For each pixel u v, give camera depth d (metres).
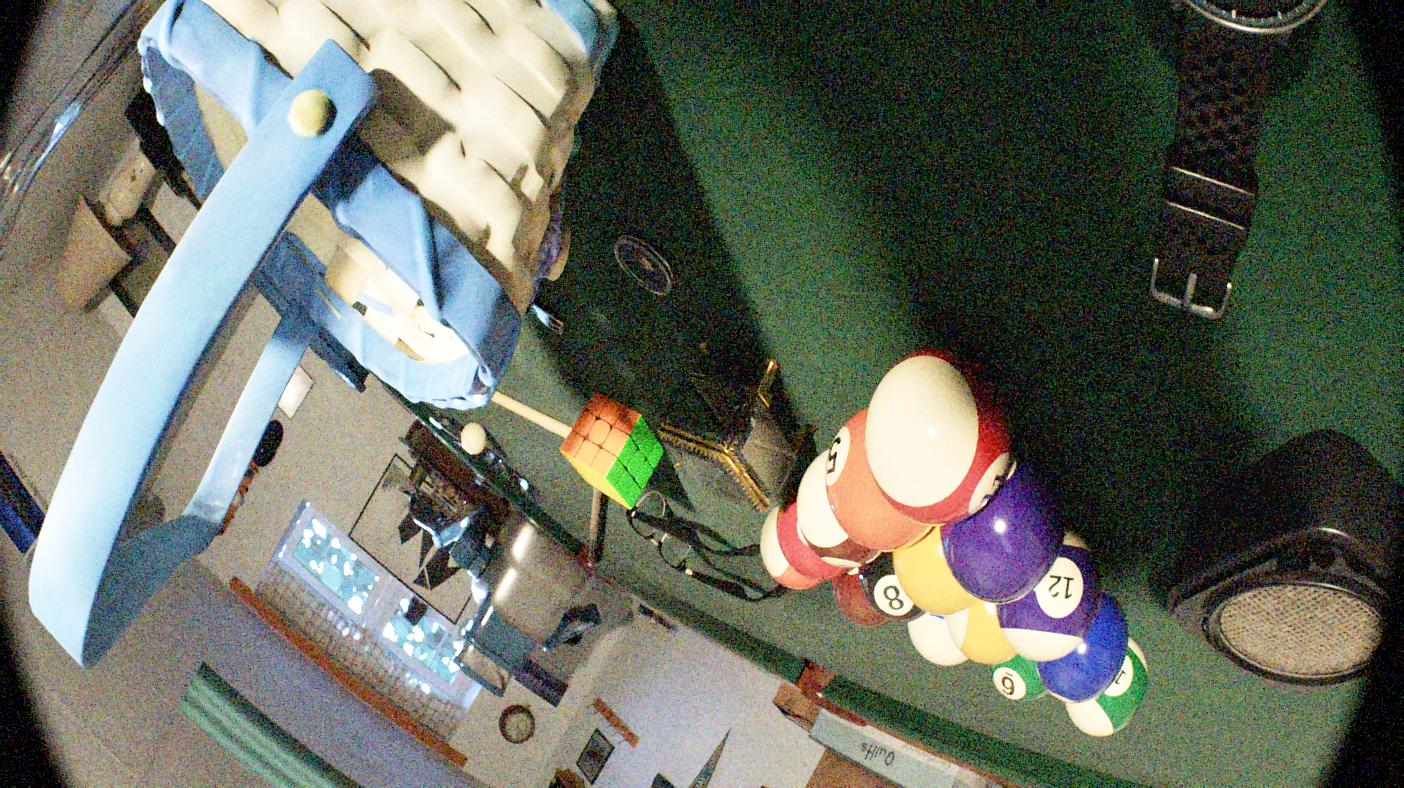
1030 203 0.168
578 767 3.989
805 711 2.531
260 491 3.488
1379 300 0.093
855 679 1.027
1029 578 0.229
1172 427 0.187
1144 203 0.140
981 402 0.208
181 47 0.110
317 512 3.879
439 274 0.150
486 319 0.160
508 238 0.167
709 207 0.269
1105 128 0.133
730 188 0.251
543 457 1.115
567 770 4.061
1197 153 0.114
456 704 4.071
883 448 0.221
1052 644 0.252
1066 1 0.117
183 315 0.105
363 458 3.859
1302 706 0.235
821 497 0.321
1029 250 0.181
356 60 0.140
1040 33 0.128
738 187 0.248
